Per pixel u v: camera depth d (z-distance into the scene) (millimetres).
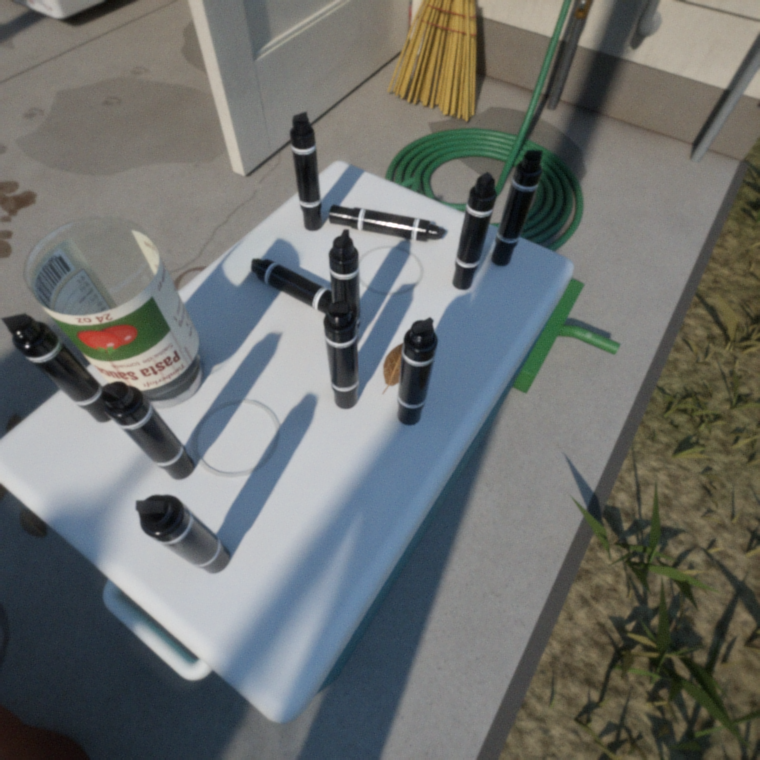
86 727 637
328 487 423
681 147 1357
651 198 1236
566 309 953
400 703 657
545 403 910
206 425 453
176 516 285
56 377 381
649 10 1150
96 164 1271
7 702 650
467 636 701
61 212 1169
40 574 736
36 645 686
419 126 1390
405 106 1445
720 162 1323
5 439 443
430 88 1414
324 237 590
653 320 1022
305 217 580
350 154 1313
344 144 1337
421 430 454
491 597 729
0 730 443
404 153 1296
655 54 1271
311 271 560
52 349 362
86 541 397
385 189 641
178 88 1476
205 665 473
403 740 635
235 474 426
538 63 1447
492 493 815
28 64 1537
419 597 728
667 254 1128
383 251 579
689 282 1084
